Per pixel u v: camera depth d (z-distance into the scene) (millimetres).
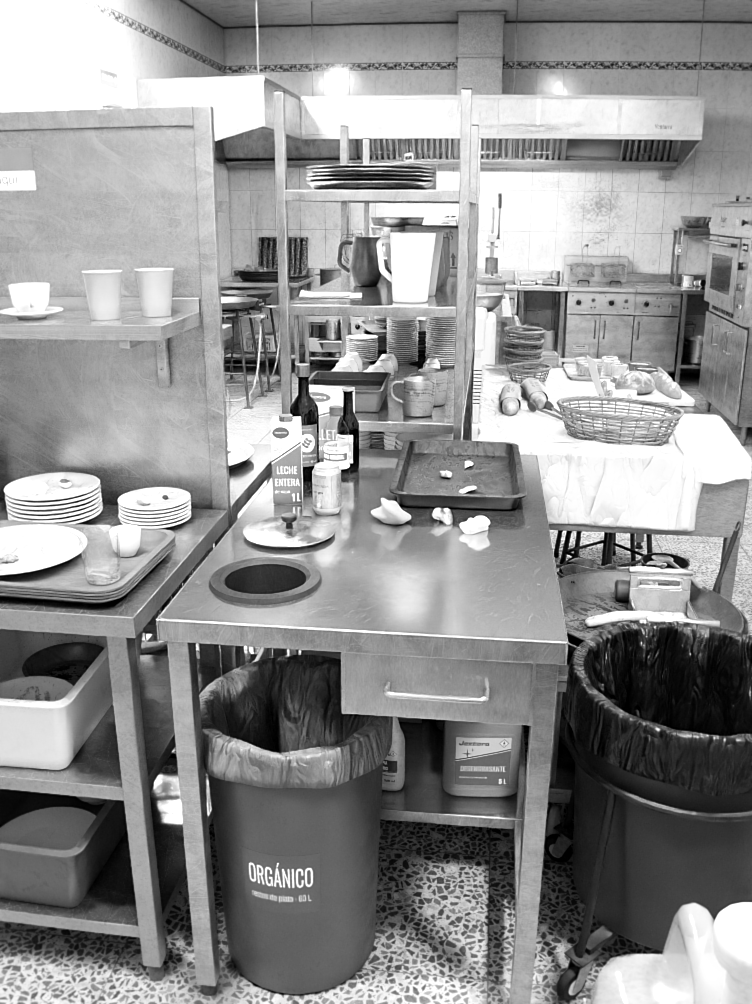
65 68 5428
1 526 1934
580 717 1773
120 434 2135
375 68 8464
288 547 1913
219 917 2070
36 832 2100
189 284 2008
